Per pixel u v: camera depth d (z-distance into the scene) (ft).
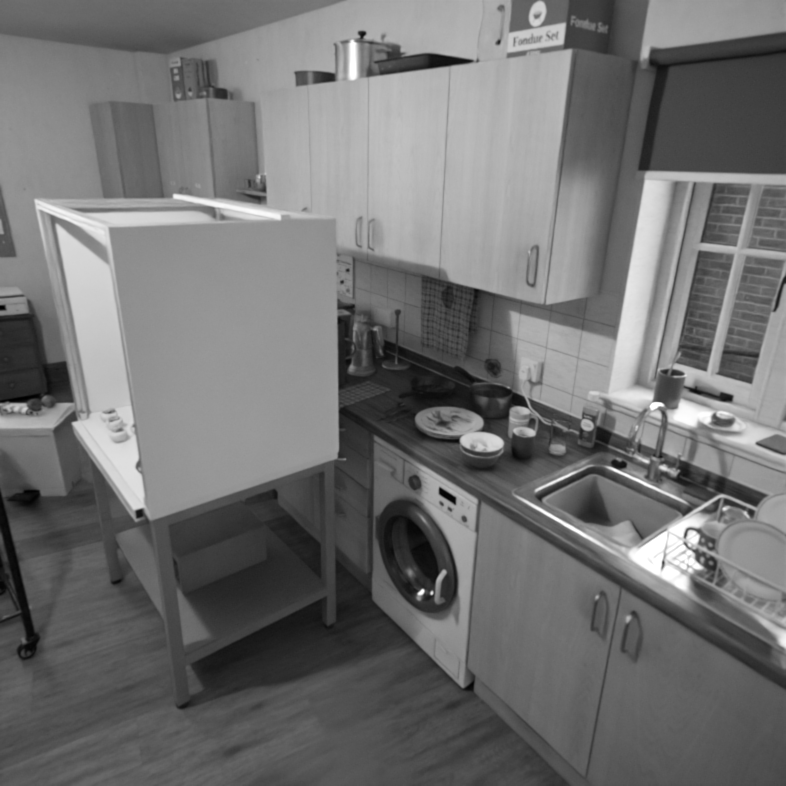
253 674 7.580
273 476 6.874
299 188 9.716
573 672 5.755
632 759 5.403
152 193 14.860
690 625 4.575
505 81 6.087
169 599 6.529
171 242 5.358
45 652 7.851
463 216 6.930
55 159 15.198
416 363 9.858
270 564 8.394
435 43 8.144
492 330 8.377
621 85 6.008
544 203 6.007
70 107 15.072
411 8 8.368
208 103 11.919
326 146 8.856
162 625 8.317
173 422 5.881
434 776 6.421
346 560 9.455
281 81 11.454
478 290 8.296
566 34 5.699
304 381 6.725
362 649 8.000
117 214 7.720
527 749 6.744
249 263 5.884
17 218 15.084
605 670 5.443
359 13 9.260
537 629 6.029
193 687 7.383
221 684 7.431
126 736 6.770
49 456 10.932
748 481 6.023
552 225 6.026
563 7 5.641
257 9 10.256
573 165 5.931
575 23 5.727
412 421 7.714
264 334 6.224
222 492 6.504
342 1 9.503
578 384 7.404
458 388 8.877
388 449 7.619
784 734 4.258
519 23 6.048
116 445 7.377
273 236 5.960
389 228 8.069
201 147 12.489
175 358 5.699
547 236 6.058
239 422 6.351
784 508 5.076
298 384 6.685
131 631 8.206
